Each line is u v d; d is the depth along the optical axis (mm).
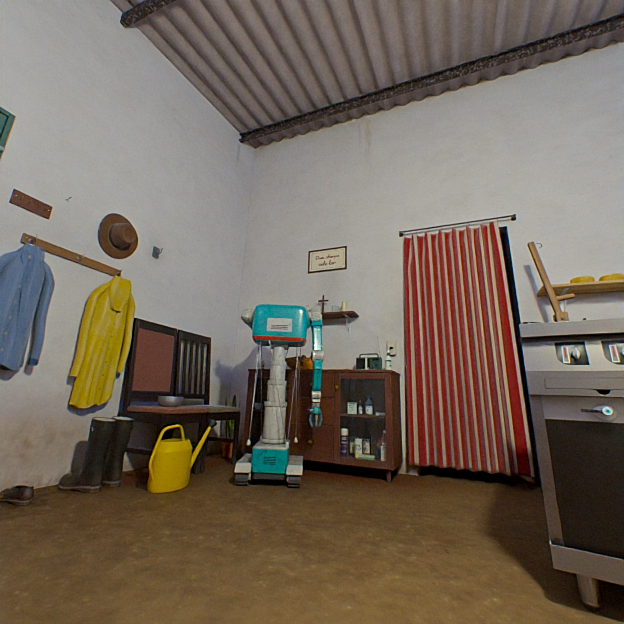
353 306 3418
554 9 2819
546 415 1179
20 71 2081
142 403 2691
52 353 2124
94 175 2470
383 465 2504
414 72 3403
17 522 1479
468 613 968
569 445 1110
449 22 2913
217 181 3803
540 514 1901
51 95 2237
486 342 2834
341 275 3567
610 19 2864
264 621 896
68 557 1191
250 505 1838
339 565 1215
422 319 3075
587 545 1030
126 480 2245
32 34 2159
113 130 2643
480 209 3184
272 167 4393
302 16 2886
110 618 882
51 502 1754
